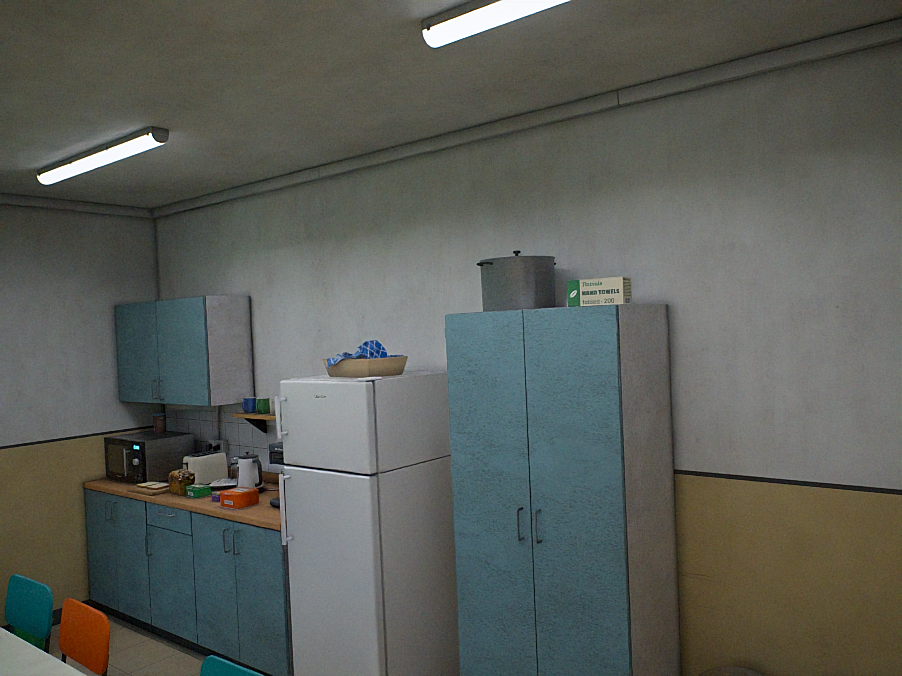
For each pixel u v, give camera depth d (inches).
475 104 125.36
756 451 111.11
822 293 104.52
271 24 89.45
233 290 191.83
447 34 88.70
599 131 125.02
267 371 184.37
